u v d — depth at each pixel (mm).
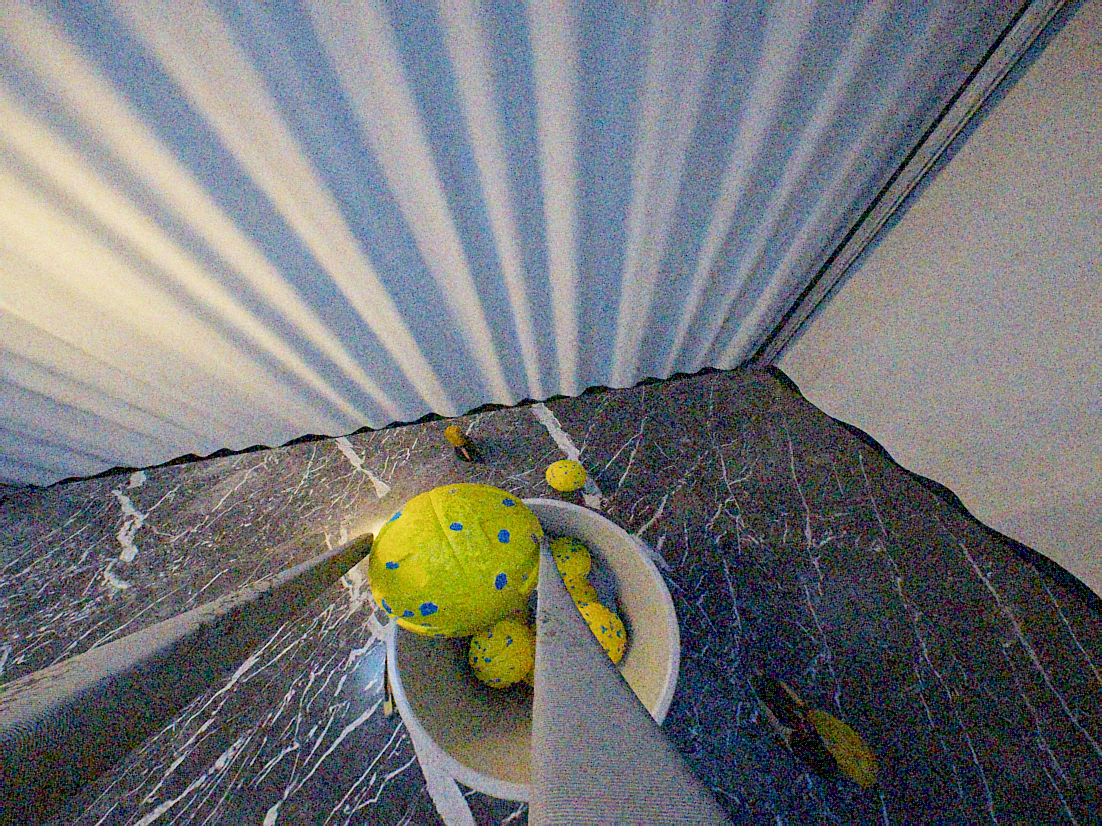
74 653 502
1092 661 409
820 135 435
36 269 415
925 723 380
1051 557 495
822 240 590
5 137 313
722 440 715
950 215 481
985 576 486
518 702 366
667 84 366
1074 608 449
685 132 404
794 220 558
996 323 470
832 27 352
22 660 500
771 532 558
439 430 805
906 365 581
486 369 736
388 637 305
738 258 596
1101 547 446
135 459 756
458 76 337
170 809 375
